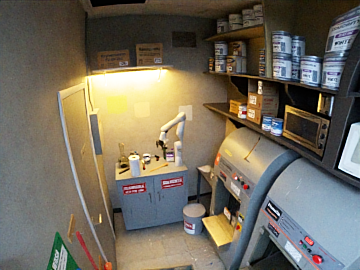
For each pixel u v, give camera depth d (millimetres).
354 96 712
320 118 976
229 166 1796
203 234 2552
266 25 1231
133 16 2086
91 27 2002
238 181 1633
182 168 2540
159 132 2730
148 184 2443
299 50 1193
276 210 1164
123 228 2690
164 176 2460
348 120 827
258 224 1342
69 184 1014
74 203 1040
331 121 857
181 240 2469
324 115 982
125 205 2470
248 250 1473
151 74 2423
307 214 919
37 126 662
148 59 2097
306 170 1116
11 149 446
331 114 932
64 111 1077
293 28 1291
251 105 1796
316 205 893
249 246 1461
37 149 646
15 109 481
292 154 1422
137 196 2466
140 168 2569
